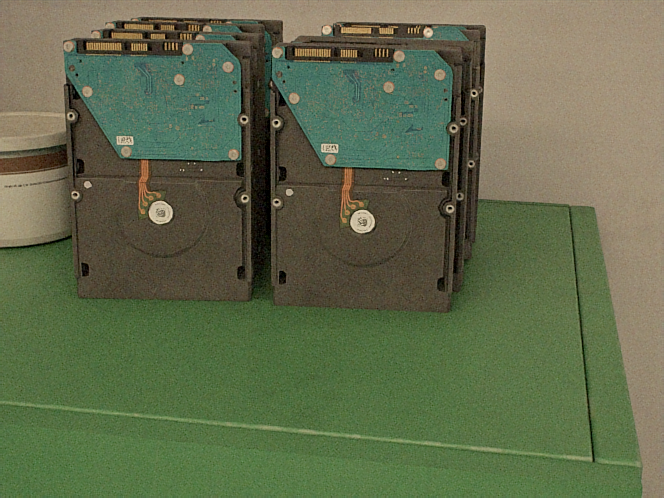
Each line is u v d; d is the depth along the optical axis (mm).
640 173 841
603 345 560
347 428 463
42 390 496
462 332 575
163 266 612
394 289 603
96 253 611
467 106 593
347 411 479
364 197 587
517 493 431
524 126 847
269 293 632
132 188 599
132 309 602
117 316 591
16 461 471
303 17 855
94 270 614
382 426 465
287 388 502
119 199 601
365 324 585
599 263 698
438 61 562
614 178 846
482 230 770
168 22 698
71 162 595
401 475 438
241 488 454
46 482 471
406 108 571
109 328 573
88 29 891
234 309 604
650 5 805
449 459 442
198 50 578
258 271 663
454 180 579
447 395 497
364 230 593
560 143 846
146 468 460
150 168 599
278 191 591
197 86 583
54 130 717
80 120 591
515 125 848
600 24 815
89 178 599
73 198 601
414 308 605
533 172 856
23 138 687
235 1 862
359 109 573
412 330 577
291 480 448
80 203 603
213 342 556
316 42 602
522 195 863
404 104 570
